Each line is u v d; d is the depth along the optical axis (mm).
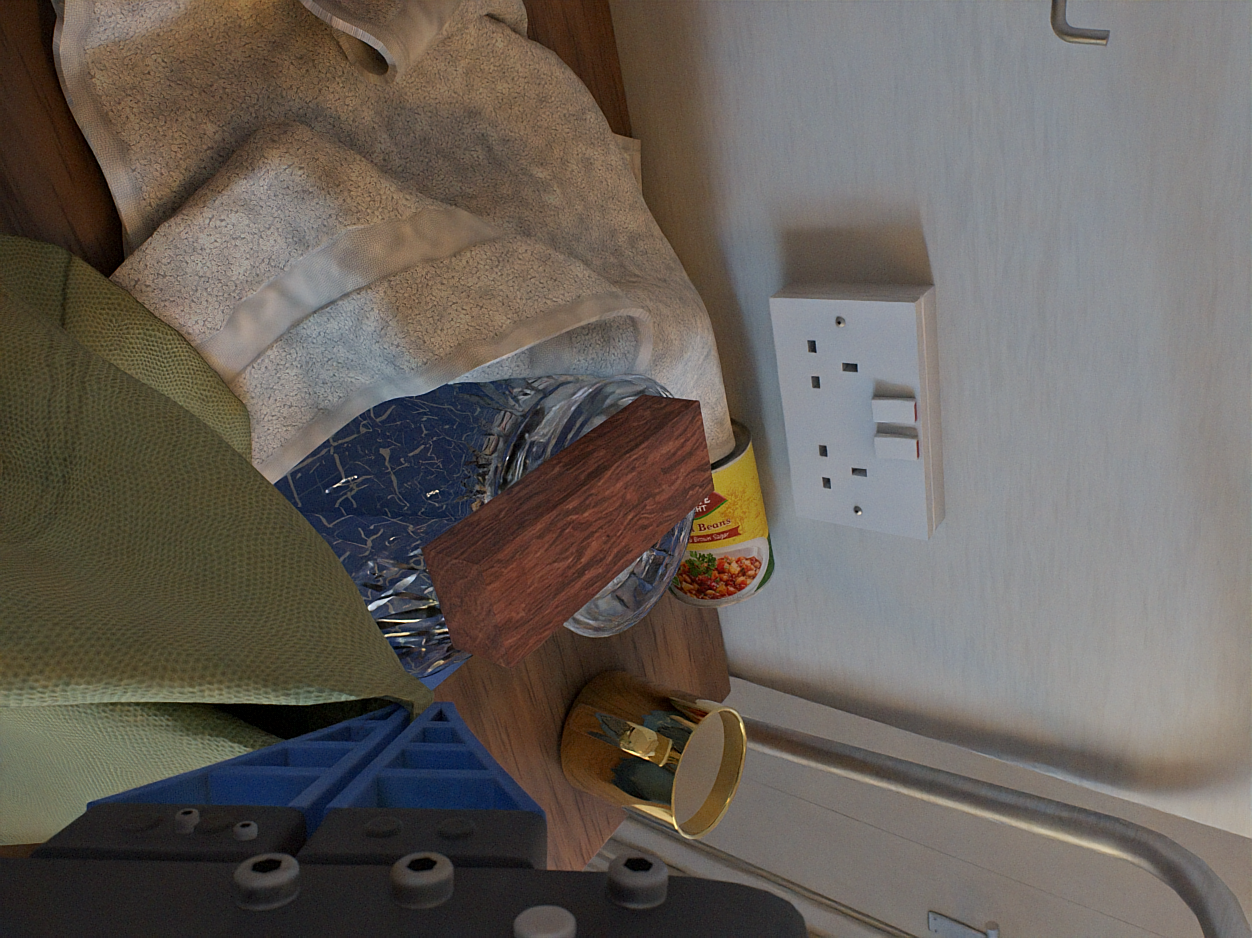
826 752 694
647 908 92
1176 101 411
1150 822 1112
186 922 88
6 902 91
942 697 648
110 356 340
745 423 639
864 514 580
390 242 361
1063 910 1260
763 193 551
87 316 333
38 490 235
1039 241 472
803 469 592
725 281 595
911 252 514
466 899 93
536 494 347
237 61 362
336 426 399
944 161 481
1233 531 481
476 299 374
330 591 204
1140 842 562
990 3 436
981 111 460
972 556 581
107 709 195
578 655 609
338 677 177
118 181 335
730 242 580
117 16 325
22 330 249
